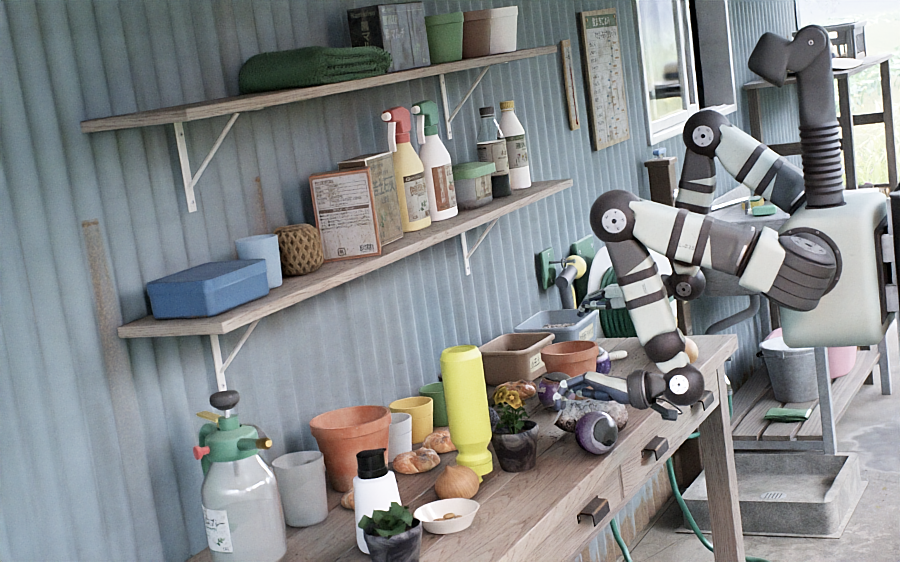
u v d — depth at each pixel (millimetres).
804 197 2656
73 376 2174
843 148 5629
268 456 2656
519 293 3721
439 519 2363
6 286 2076
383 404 3053
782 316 2431
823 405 4633
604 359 3143
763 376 5467
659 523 4545
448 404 2530
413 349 3163
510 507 2414
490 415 2887
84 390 2217
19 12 2126
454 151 3383
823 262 2250
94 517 2205
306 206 2811
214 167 2521
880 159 13306
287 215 2751
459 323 3386
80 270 2200
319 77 2470
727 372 5422
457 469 2482
